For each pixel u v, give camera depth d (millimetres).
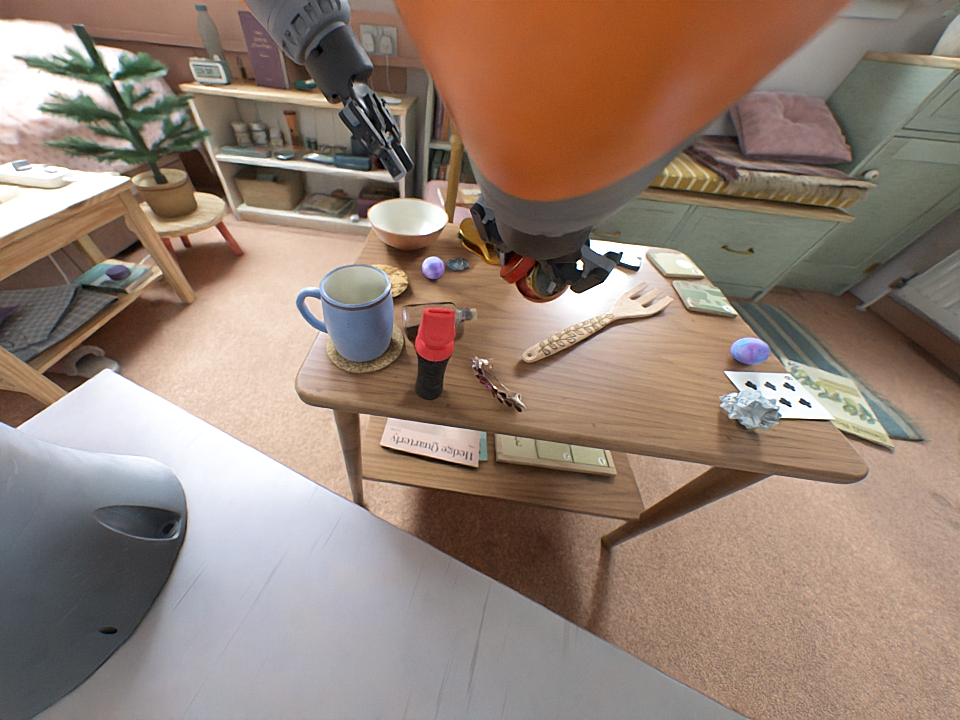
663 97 72
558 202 138
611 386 378
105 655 292
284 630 317
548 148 98
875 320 1355
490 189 159
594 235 1276
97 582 282
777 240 1189
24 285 1018
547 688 300
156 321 1093
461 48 79
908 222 1218
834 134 1109
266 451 802
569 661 314
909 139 1039
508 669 308
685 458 329
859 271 1373
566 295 499
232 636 312
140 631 310
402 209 603
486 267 541
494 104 90
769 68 78
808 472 320
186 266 1323
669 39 58
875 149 1070
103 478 314
